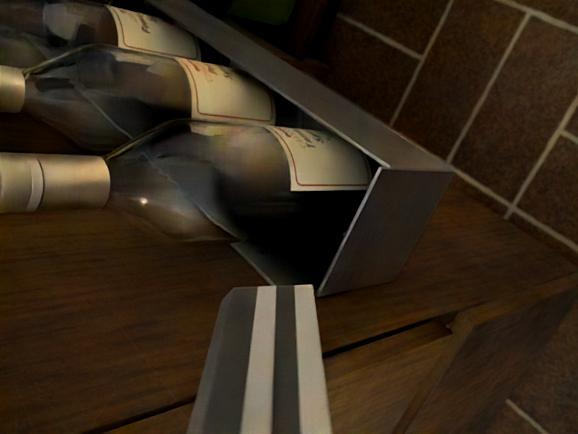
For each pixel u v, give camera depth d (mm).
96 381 286
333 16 1133
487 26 936
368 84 1093
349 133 441
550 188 880
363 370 387
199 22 592
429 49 1006
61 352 293
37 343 292
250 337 79
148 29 563
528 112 898
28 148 462
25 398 262
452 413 642
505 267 653
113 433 267
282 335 80
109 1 635
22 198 296
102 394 281
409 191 437
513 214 919
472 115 958
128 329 327
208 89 481
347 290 461
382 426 490
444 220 712
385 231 447
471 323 506
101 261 372
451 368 532
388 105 1065
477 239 699
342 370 375
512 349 661
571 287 688
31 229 372
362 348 406
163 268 392
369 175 465
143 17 571
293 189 400
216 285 399
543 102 882
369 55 1089
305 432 59
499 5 922
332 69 1148
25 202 298
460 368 554
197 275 400
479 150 952
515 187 915
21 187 293
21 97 397
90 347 304
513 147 915
